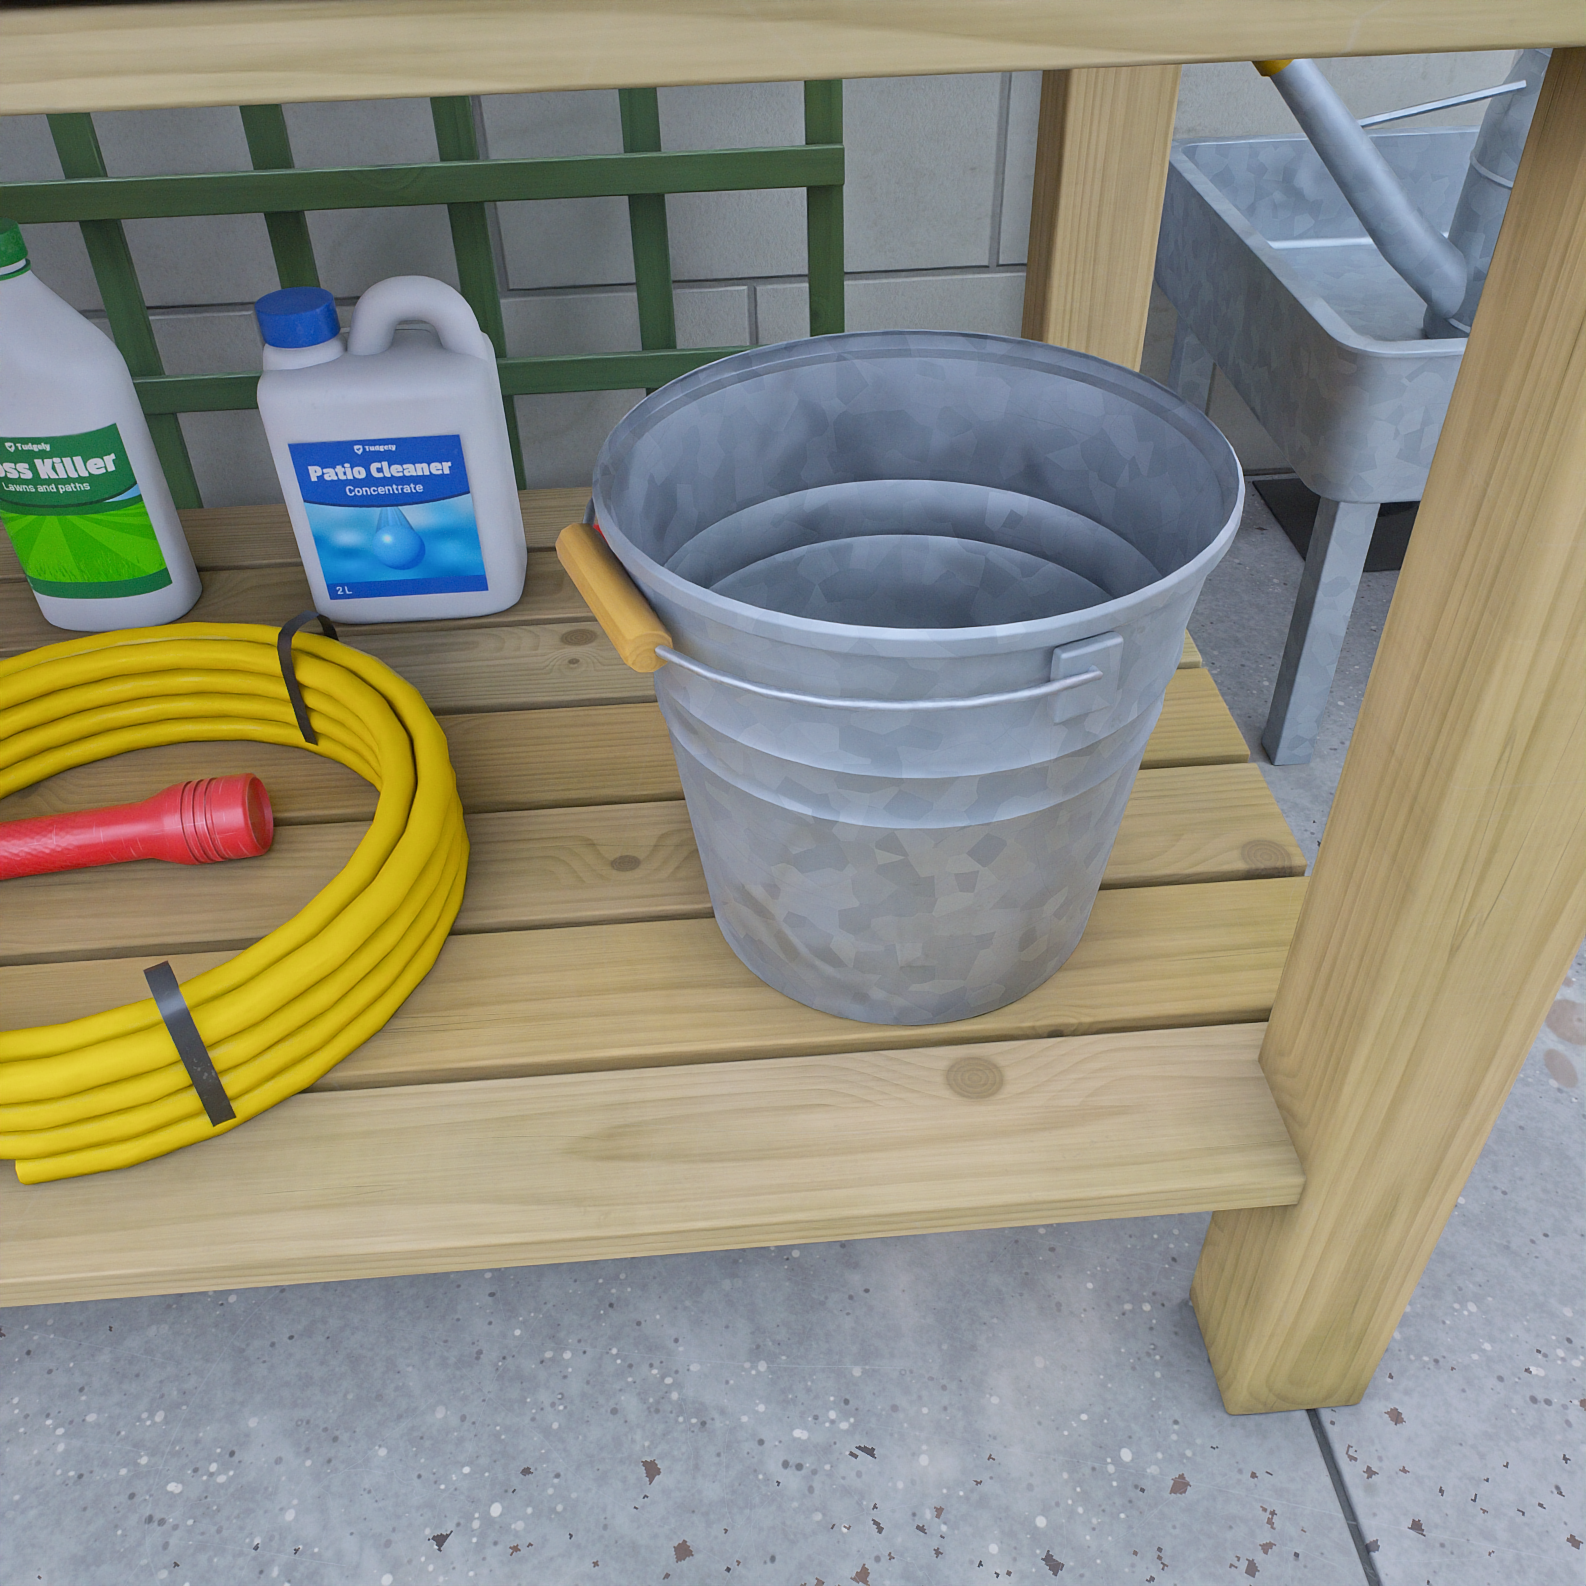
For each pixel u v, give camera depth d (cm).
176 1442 71.7
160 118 118.0
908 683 49.6
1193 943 69.1
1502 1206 80.4
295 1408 72.9
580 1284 77.9
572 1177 59.6
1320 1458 69.8
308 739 80.9
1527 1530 67.0
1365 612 127.0
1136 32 30.3
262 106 108.6
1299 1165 59.3
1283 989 60.0
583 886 73.2
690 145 122.5
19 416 82.6
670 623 53.5
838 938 61.3
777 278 130.5
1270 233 123.6
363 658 77.6
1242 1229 67.1
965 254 130.4
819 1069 63.7
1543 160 37.8
